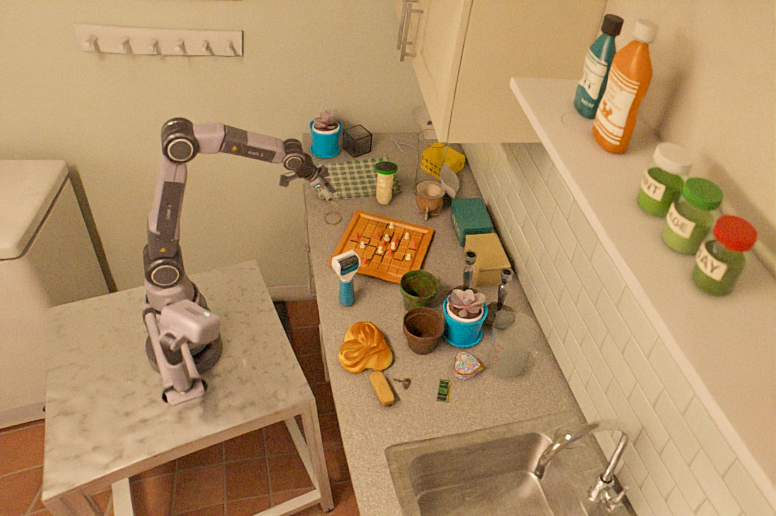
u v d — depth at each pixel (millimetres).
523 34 1337
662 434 1253
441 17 1400
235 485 1720
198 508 1616
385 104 2209
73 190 1611
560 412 1539
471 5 1237
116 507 1446
